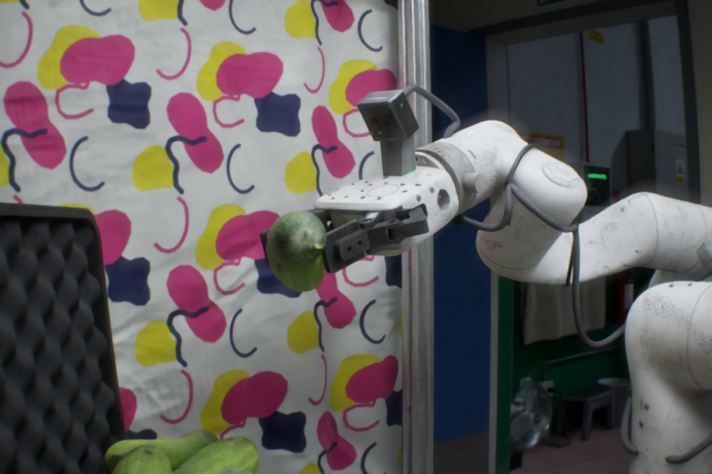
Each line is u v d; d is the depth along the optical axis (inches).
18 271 22.78
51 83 30.28
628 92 201.98
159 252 33.64
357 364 40.64
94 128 31.77
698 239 33.71
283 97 37.43
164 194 33.73
